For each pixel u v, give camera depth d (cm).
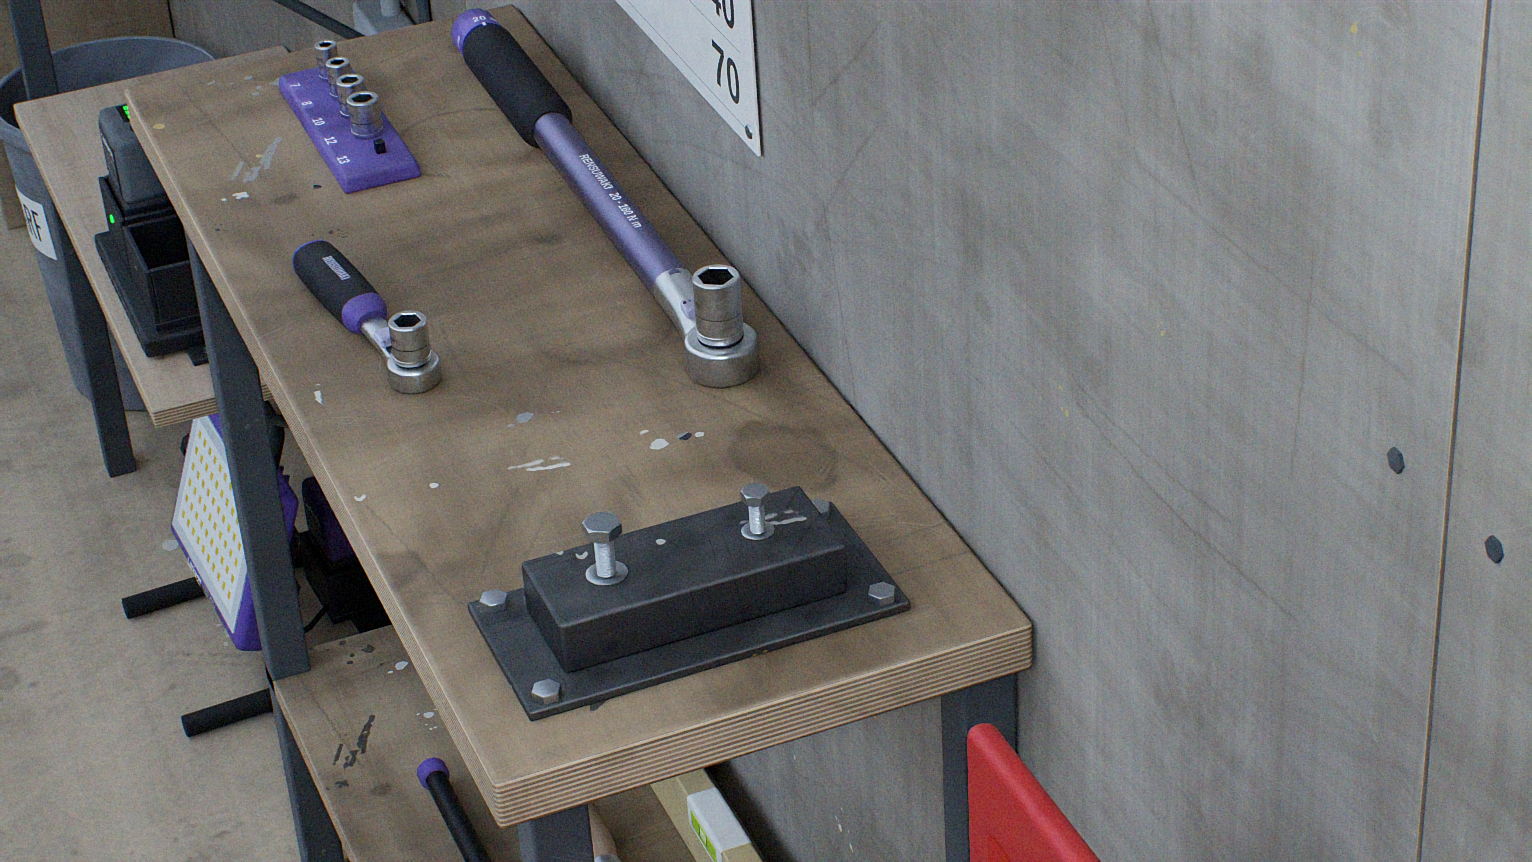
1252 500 121.3
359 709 222.8
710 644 146.0
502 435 164.0
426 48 206.0
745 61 166.2
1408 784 114.9
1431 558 108.7
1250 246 115.8
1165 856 139.5
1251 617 124.2
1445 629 109.1
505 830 210.2
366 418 166.3
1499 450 102.4
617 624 144.3
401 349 166.9
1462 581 107.0
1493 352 101.1
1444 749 111.5
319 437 164.9
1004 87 134.3
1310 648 119.8
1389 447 109.6
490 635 147.6
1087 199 129.0
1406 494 109.3
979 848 126.8
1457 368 103.9
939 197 145.1
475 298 176.8
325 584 296.4
